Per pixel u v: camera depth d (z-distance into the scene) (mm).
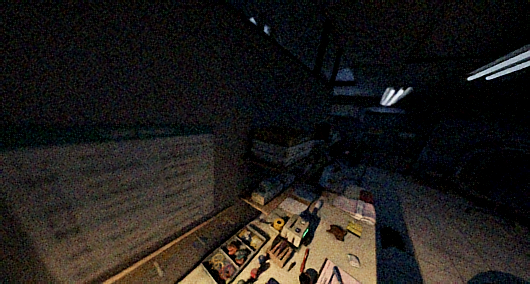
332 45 1322
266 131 618
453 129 3270
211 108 477
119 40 278
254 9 920
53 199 273
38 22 212
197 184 524
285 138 564
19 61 210
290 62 750
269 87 679
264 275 654
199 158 496
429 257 1545
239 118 590
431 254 1584
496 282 1354
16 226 252
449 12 821
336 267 713
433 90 2640
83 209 309
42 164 251
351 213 1096
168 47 339
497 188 1549
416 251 1603
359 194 1422
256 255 740
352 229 965
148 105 344
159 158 396
